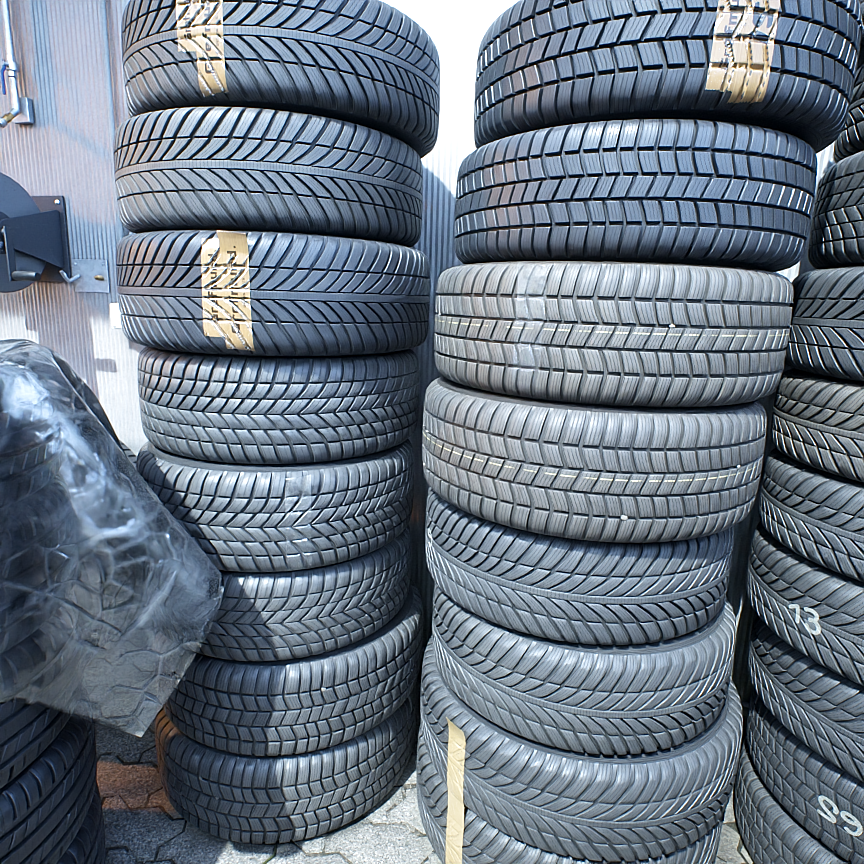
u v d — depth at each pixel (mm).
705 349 891
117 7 1710
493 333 978
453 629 1167
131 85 1080
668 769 1051
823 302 1055
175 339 1077
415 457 1765
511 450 962
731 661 1139
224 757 1284
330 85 1008
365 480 1214
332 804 1323
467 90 1531
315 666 1246
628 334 885
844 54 863
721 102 826
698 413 939
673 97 825
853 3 855
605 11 826
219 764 1275
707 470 942
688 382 905
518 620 1046
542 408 948
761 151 855
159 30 1001
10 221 1725
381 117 1088
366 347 1143
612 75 837
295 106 1025
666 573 999
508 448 965
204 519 1141
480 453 1008
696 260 900
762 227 888
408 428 1342
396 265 1165
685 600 1036
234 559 1152
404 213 1190
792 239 931
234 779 1265
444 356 1115
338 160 1058
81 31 1751
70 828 1045
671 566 1000
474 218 1029
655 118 872
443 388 1125
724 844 1360
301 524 1154
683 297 869
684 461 919
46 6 1762
